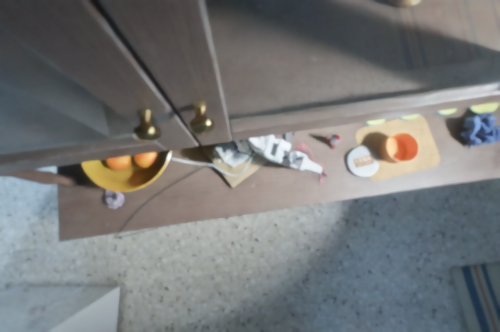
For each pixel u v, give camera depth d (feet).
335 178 2.623
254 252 5.293
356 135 2.683
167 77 0.649
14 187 5.517
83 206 2.588
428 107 1.262
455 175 2.623
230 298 5.157
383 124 2.701
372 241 5.318
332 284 5.191
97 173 2.386
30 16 0.418
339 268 5.238
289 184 2.615
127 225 2.558
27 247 5.326
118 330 5.075
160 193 2.606
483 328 5.048
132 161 2.512
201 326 5.079
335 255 5.280
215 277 5.220
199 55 0.578
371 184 2.612
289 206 2.581
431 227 5.358
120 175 2.526
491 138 2.537
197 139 1.331
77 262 5.275
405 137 2.558
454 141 2.678
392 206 5.427
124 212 2.577
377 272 5.224
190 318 5.103
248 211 2.575
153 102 0.774
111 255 5.293
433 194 5.463
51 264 5.272
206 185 2.617
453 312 5.109
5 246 5.332
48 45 0.484
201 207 2.583
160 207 2.584
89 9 0.419
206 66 0.626
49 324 3.512
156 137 0.815
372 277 5.210
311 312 5.112
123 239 5.342
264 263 5.259
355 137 2.687
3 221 5.409
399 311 5.111
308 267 5.244
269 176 2.628
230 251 5.298
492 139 2.544
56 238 5.350
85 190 2.613
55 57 0.518
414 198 5.451
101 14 0.443
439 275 5.213
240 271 5.236
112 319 4.859
